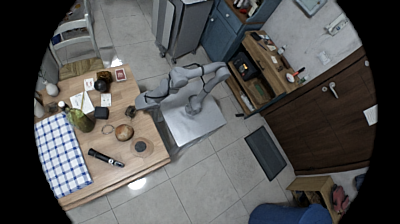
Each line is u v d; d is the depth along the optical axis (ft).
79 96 2.720
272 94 6.093
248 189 5.695
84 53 5.551
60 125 2.390
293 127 6.013
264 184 5.988
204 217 4.833
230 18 5.250
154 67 6.365
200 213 4.845
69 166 2.235
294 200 6.150
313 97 4.916
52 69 4.286
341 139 4.502
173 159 5.236
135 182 4.585
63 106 1.734
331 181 5.048
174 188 4.895
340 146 4.590
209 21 6.252
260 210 5.070
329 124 4.723
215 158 5.742
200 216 4.808
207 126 3.609
